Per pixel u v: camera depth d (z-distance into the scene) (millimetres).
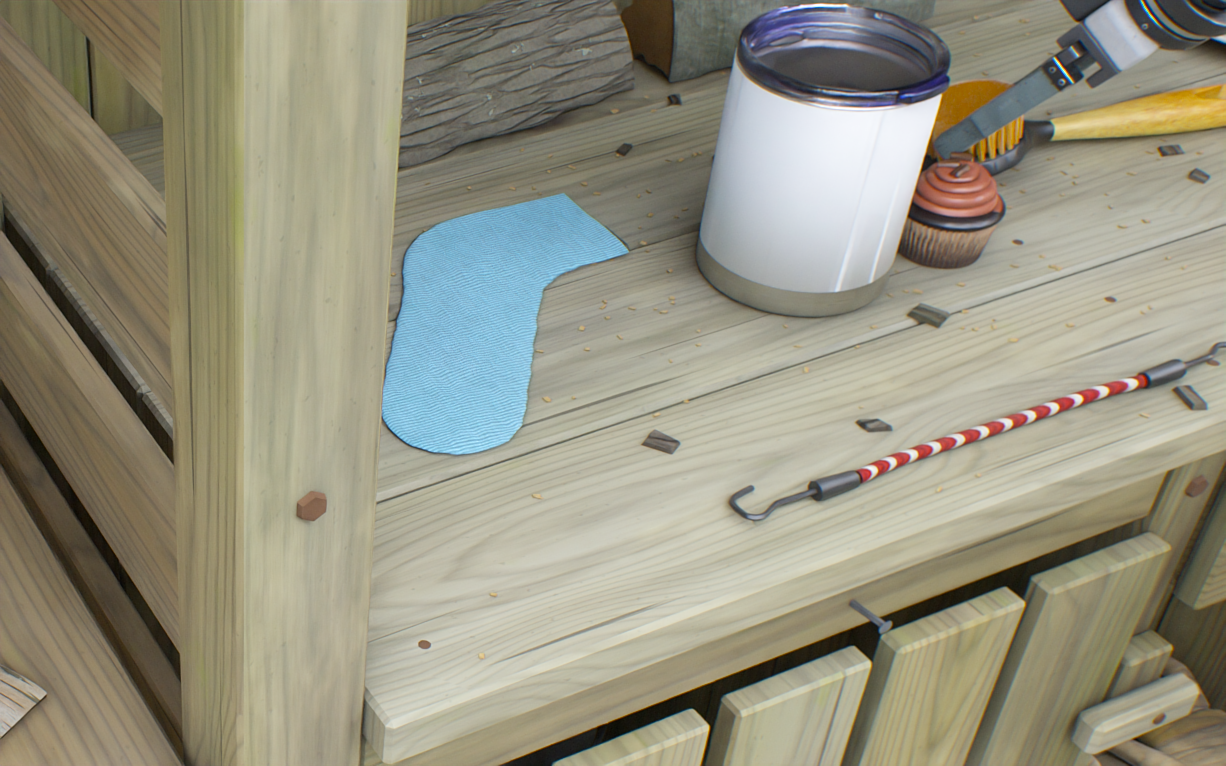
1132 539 1111
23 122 958
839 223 1071
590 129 1308
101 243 894
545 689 898
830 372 1074
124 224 853
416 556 950
